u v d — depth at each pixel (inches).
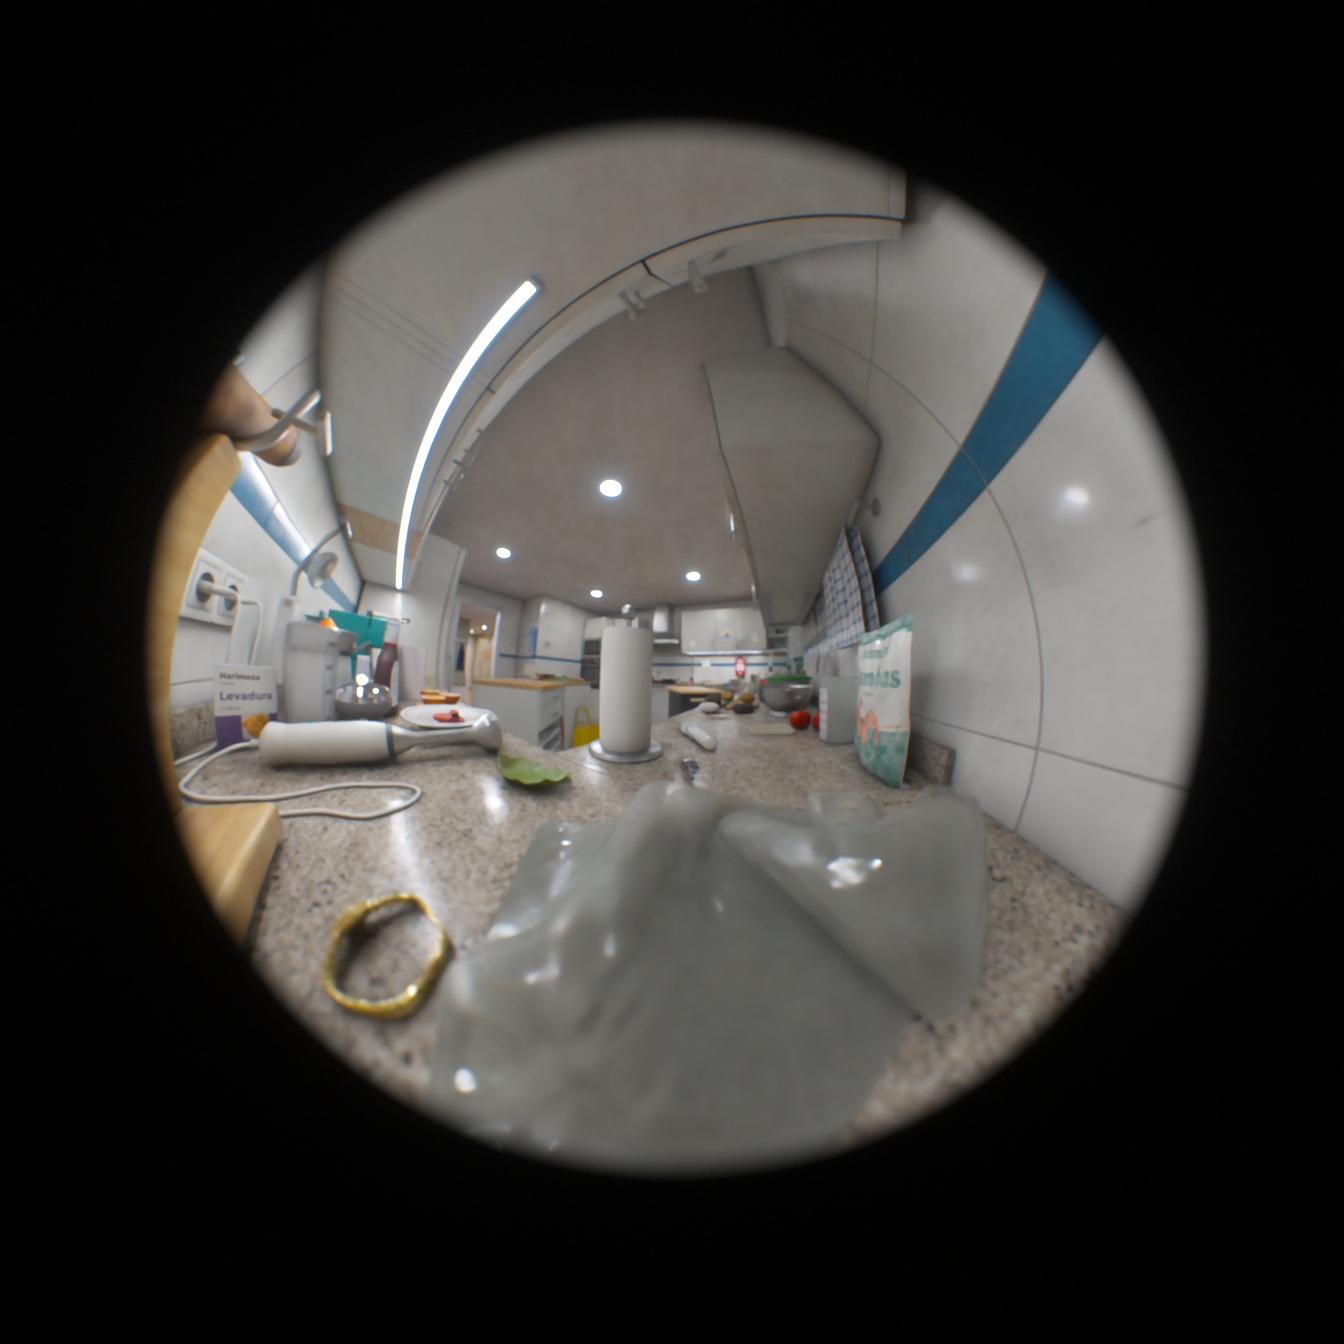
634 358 18.03
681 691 84.41
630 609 17.11
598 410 28.96
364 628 8.99
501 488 45.29
